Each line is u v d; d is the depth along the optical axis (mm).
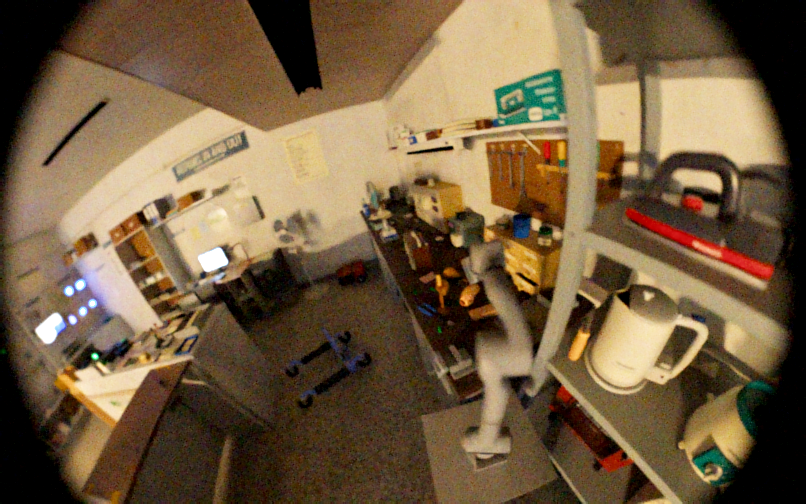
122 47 224
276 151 2329
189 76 594
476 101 955
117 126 972
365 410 1332
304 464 997
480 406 556
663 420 188
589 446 395
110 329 1910
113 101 705
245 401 1121
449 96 1150
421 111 1580
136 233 1875
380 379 1553
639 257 190
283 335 2251
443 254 1322
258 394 1293
